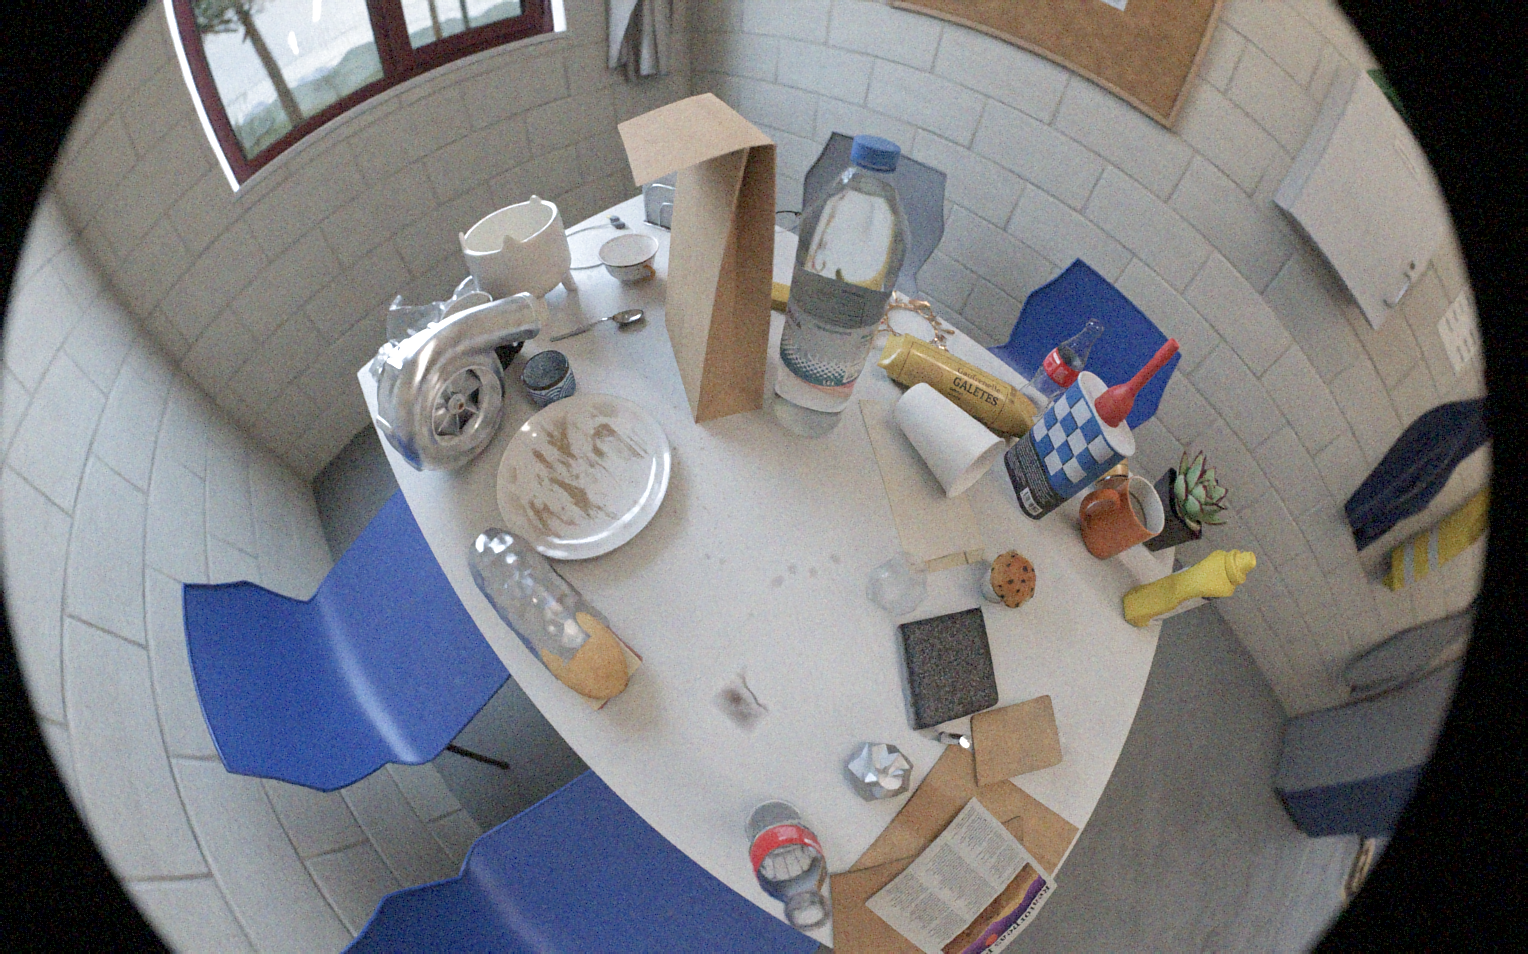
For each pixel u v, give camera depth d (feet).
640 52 3.486
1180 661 3.096
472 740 2.723
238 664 0.890
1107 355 2.397
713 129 0.822
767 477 1.479
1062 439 1.203
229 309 1.863
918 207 2.978
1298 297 1.223
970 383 1.523
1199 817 1.876
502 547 1.124
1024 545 1.384
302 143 1.645
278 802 0.811
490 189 3.787
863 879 0.804
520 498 1.350
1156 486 1.336
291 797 0.930
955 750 1.018
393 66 1.962
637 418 1.516
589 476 1.422
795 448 1.543
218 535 1.575
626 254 2.004
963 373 1.531
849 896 0.777
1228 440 2.560
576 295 1.927
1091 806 0.853
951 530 1.398
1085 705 1.063
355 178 2.384
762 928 1.224
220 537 1.593
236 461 2.224
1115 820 2.248
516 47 2.639
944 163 3.450
